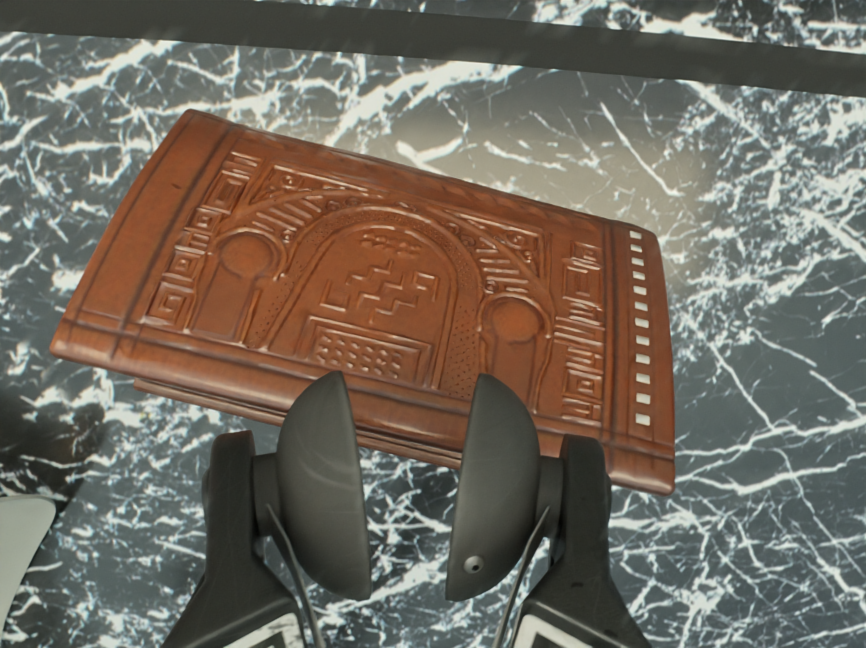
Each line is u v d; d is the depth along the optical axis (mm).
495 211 199
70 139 212
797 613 239
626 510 232
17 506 208
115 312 160
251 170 189
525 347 170
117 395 224
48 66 209
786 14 211
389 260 178
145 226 171
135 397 224
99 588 233
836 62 213
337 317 167
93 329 158
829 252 222
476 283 179
